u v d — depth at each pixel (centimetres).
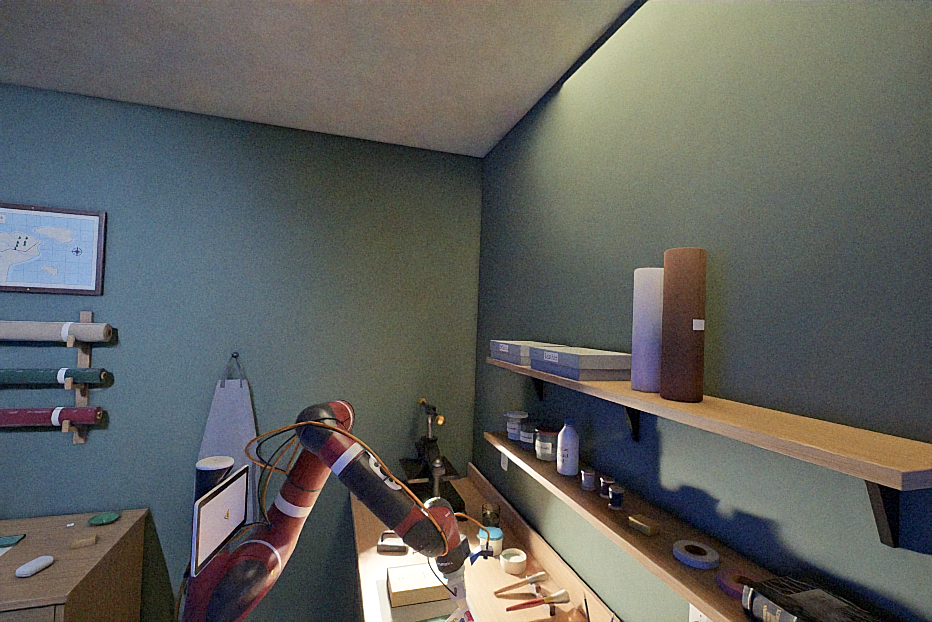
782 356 85.2
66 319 203.0
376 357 245.9
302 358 234.0
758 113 92.2
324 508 236.8
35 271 198.7
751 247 92.5
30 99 199.6
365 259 244.5
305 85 189.4
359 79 183.0
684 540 93.7
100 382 199.8
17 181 198.0
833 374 76.4
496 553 174.1
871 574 70.0
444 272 258.3
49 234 200.4
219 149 222.8
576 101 163.6
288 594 231.0
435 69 173.6
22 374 189.9
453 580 114.0
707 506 100.4
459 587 112.1
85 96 205.9
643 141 126.7
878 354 70.3
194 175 219.3
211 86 193.2
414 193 253.2
